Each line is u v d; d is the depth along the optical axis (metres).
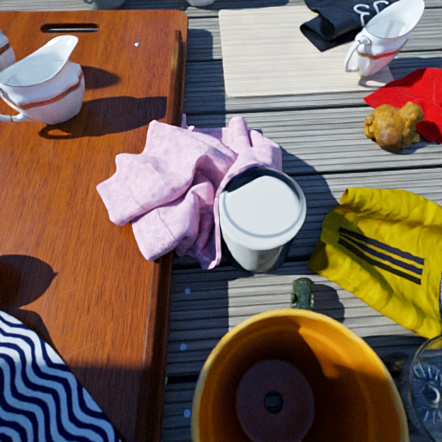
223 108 0.503
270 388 0.317
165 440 0.308
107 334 0.318
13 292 0.337
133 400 0.293
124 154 0.380
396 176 0.444
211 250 0.371
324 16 0.566
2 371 0.302
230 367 0.268
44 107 0.398
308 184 0.438
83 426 0.282
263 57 0.551
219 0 0.632
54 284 0.341
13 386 0.297
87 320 0.324
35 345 0.310
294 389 0.317
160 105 0.458
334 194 0.431
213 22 0.601
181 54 0.501
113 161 0.414
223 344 0.225
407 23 0.482
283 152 0.464
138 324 0.323
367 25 0.476
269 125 0.487
